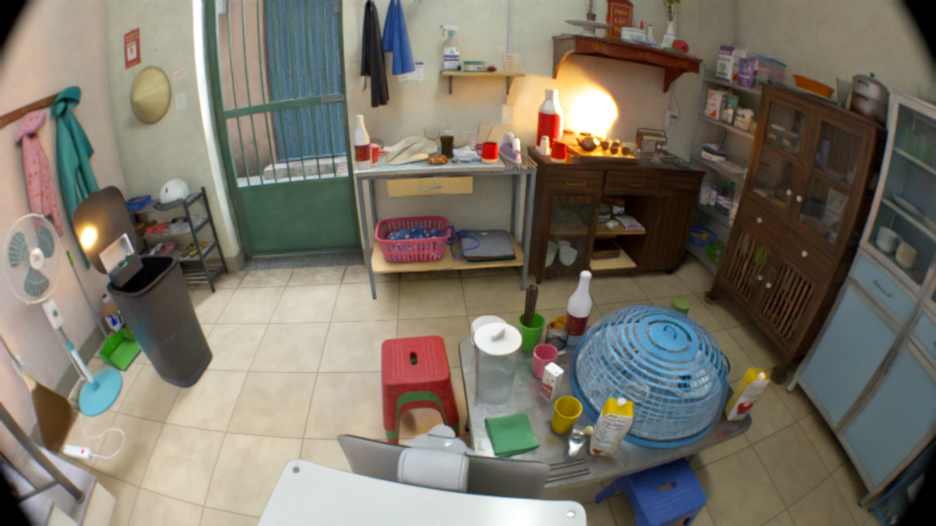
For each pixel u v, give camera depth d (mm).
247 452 1290
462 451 515
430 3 1823
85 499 673
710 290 2202
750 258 1912
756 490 1044
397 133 2207
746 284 1981
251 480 1178
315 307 2198
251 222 2571
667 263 2426
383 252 2224
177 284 1454
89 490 720
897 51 658
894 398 705
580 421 1001
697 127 2355
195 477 1121
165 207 1899
